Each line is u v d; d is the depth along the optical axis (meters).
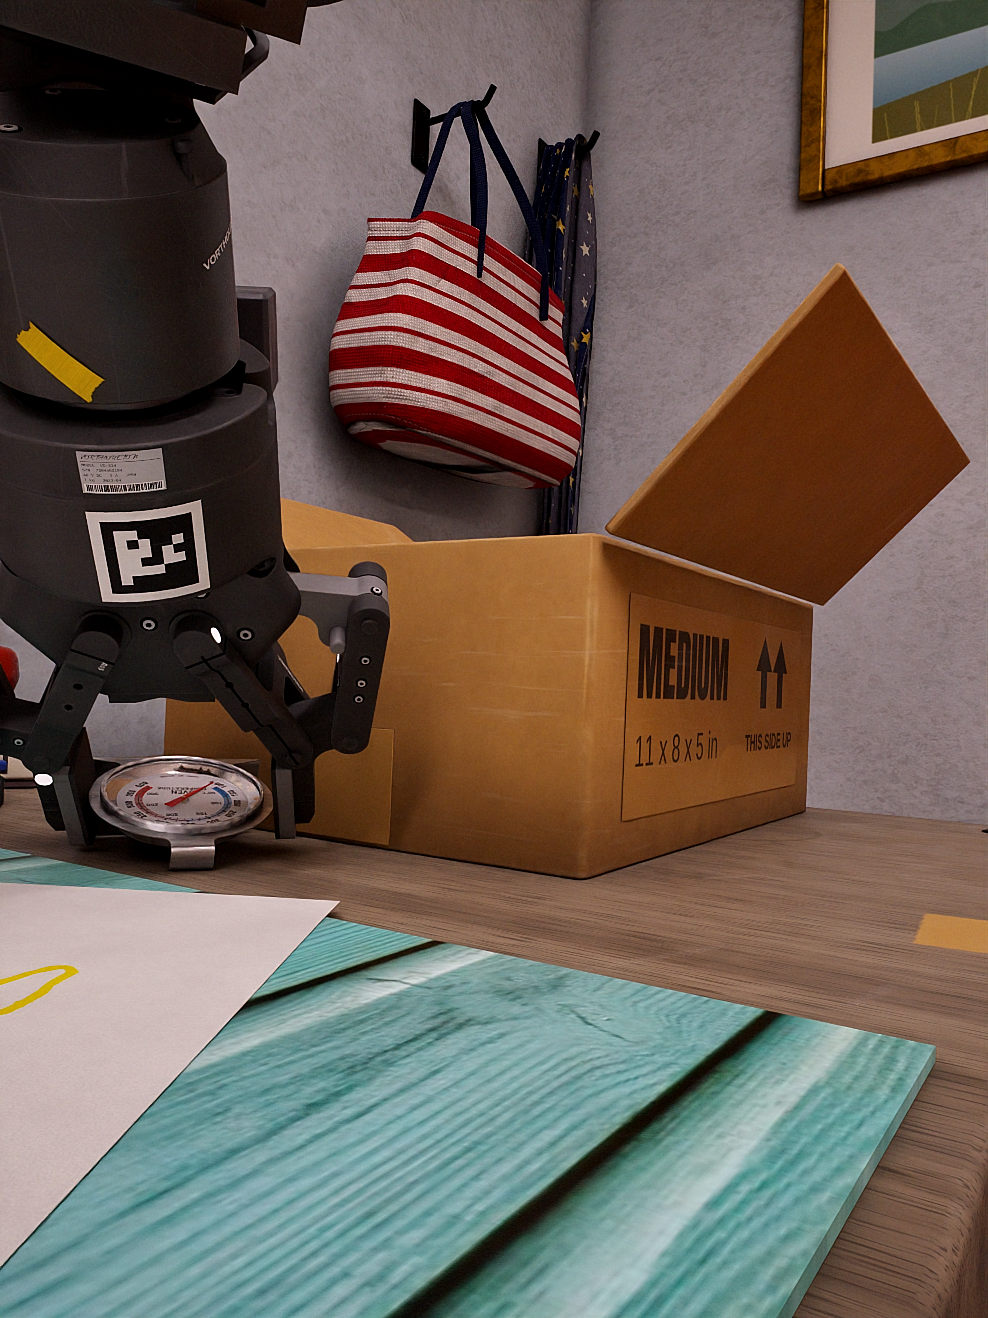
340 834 0.387
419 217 0.871
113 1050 0.158
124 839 0.375
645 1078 0.157
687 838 0.408
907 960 0.247
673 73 1.281
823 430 0.372
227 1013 0.177
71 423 0.229
